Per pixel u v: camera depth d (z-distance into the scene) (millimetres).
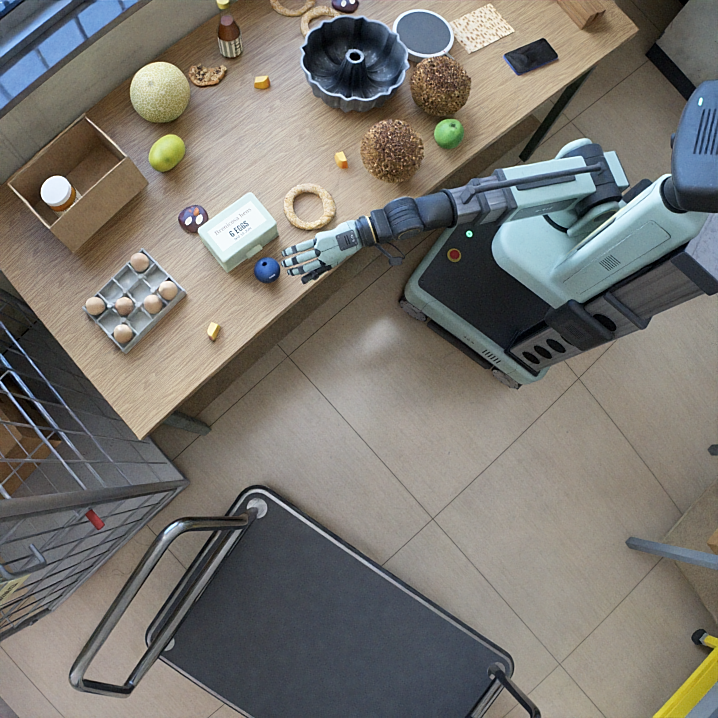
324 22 1197
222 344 1273
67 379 1874
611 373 2144
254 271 1247
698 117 693
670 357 2159
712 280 905
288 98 1286
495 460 2115
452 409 2109
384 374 2097
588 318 1304
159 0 1130
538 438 2125
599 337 1329
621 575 2138
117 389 1260
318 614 1784
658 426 2153
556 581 2124
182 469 2056
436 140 1272
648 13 2181
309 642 1782
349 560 1791
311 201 1287
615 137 2160
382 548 2090
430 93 1196
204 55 1277
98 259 1260
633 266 1039
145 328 1241
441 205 1094
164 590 2048
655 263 1006
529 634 2116
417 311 2010
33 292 1251
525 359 1811
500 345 1854
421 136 1302
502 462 2116
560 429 2130
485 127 1311
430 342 2107
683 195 698
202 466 2060
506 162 2132
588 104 2156
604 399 2141
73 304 1256
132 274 1259
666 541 1923
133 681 1353
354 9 1290
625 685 2137
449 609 2101
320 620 1784
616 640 2136
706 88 694
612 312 1228
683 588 2154
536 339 1626
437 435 2105
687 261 911
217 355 1272
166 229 1269
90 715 2027
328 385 2086
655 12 2184
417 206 1105
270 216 1214
